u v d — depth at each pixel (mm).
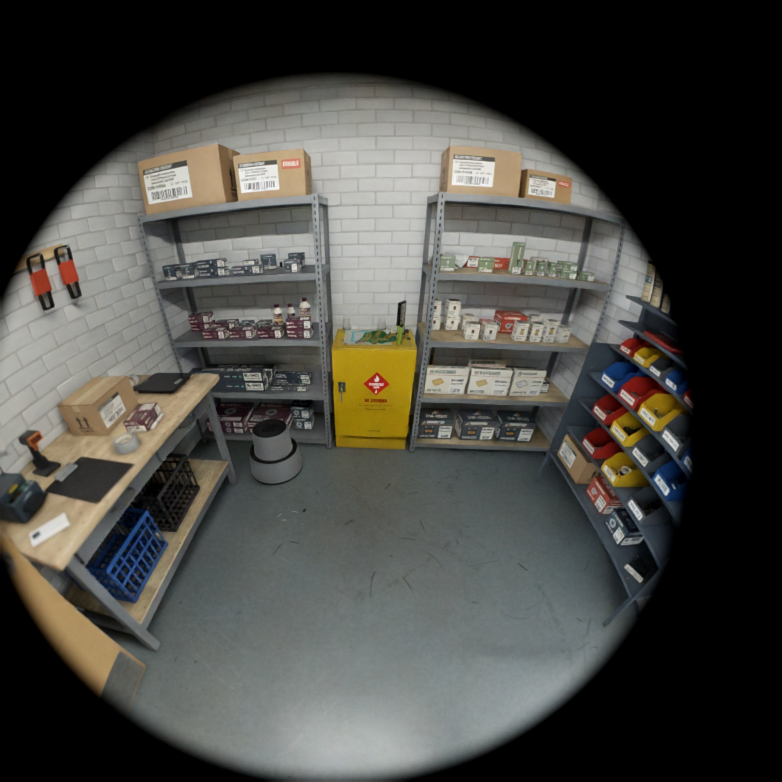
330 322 2513
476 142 1709
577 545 1817
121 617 1194
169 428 1473
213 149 1571
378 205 2018
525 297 2244
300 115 1728
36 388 1309
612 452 1685
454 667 1338
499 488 2266
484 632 1458
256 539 1985
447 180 1603
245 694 1274
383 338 2275
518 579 1676
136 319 1989
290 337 2221
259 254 2281
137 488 1329
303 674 1348
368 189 1963
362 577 1752
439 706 1207
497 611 1540
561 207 1521
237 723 1170
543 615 1492
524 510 2082
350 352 2180
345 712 1212
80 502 1073
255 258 2300
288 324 2160
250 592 1693
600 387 1822
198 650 1431
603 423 1640
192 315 2412
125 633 1477
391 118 1693
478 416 2537
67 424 1401
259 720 1185
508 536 1920
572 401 1904
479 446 2544
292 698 1263
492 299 2286
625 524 1434
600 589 1558
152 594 1431
